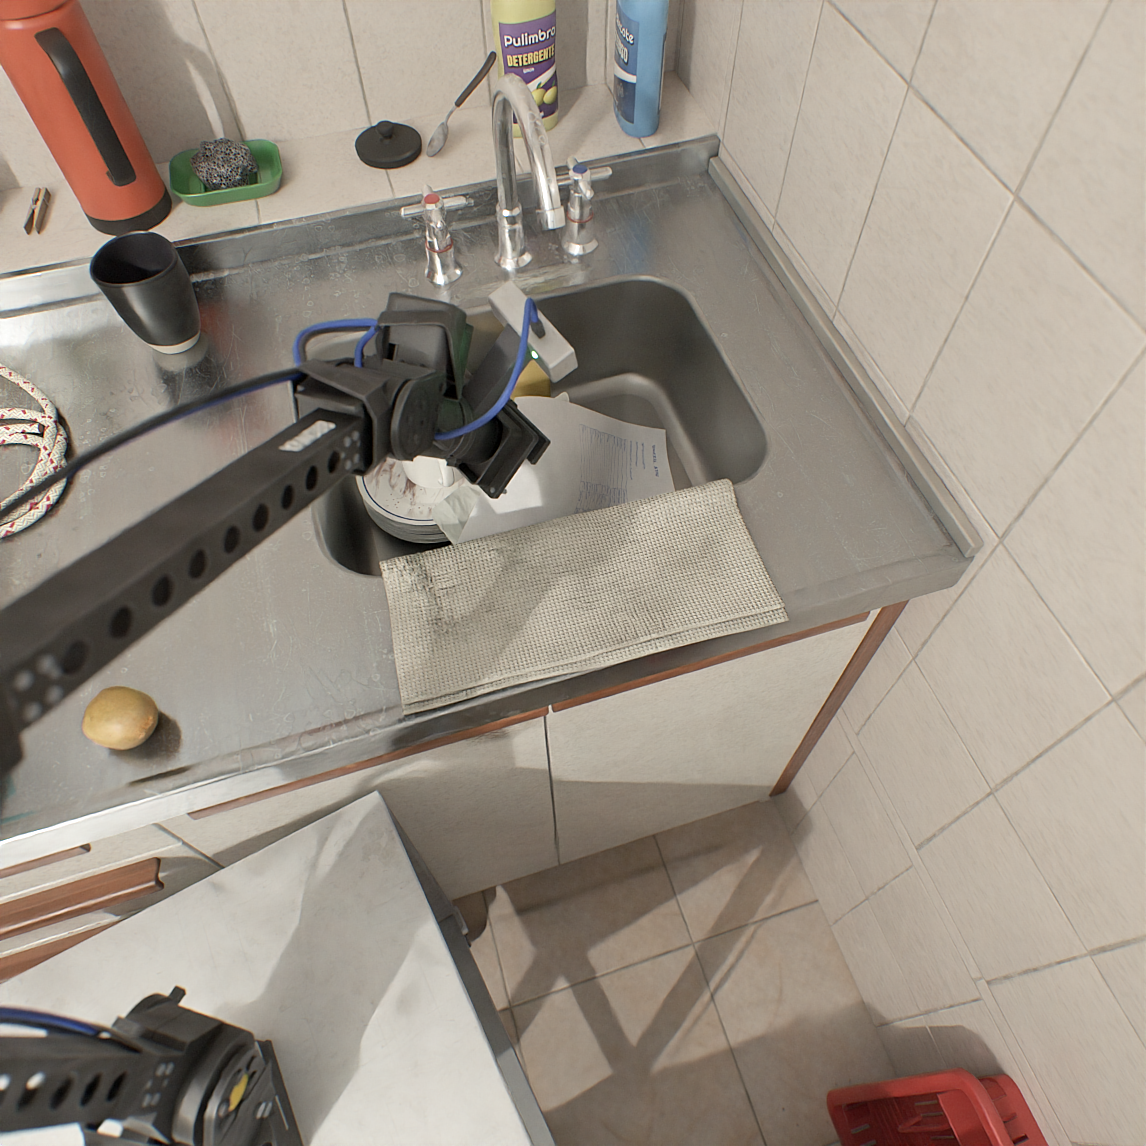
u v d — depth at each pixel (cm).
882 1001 127.7
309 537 78.7
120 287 82.0
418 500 94.2
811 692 103.9
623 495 98.7
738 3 92.0
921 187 71.2
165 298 84.6
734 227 101.6
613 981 137.4
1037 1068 90.5
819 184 85.8
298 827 88.9
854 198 80.7
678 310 98.0
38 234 95.6
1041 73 56.9
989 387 69.5
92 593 36.7
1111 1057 77.8
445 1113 69.1
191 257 95.9
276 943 76.0
